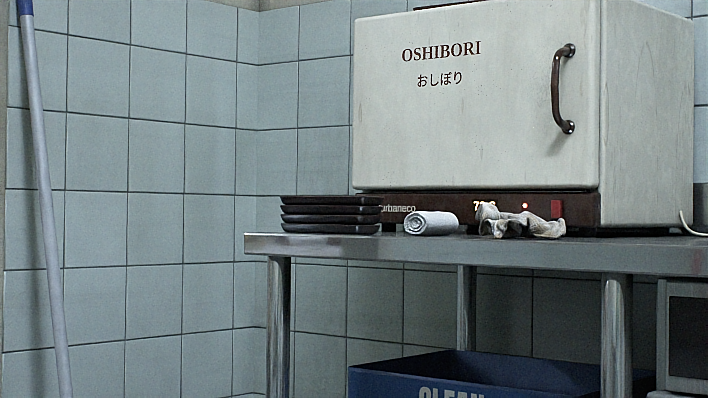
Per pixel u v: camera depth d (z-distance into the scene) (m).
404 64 1.719
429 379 1.575
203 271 2.370
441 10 1.675
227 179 2.426
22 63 2.019
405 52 1.718
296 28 2.425
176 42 2.311
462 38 1.648
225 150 2.421
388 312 2.237
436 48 1.678
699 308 1.217
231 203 2.435
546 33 1.554
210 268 2.386
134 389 2.222
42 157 1.947
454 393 1.546
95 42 2.148
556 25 1.543
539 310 2.007
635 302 1.884
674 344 1.235
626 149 1.581
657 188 1.664
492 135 1.609
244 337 2.466
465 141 1.640
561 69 1.536
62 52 2.088
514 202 1.591
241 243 2.459
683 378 1.230
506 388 1.493
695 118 1.821
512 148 1.586
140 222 2.235
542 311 2.003
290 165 2.427
